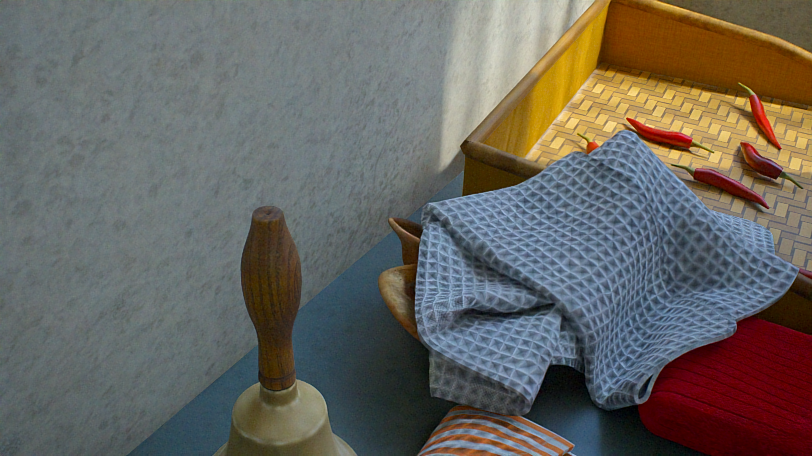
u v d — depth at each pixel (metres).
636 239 0.574
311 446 0.460
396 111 0.701
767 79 0.891
